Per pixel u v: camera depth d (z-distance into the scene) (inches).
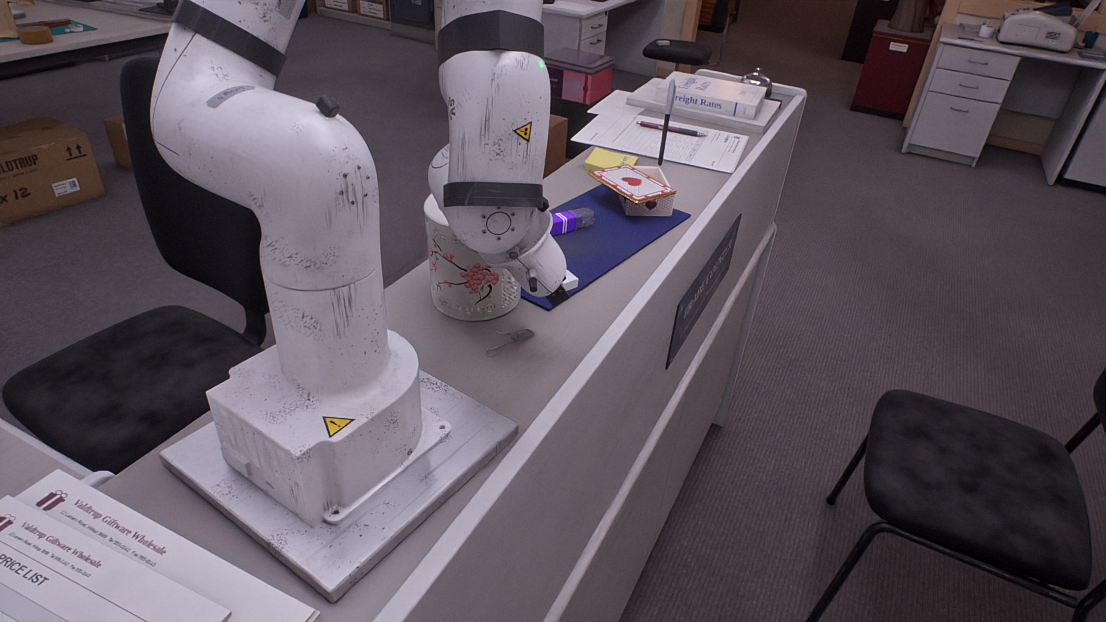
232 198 17.53
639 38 220.71
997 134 191.72
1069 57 156.92
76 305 97.54
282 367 19.81
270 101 16.77
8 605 16.85
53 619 16.65
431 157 153.15
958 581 70.60
